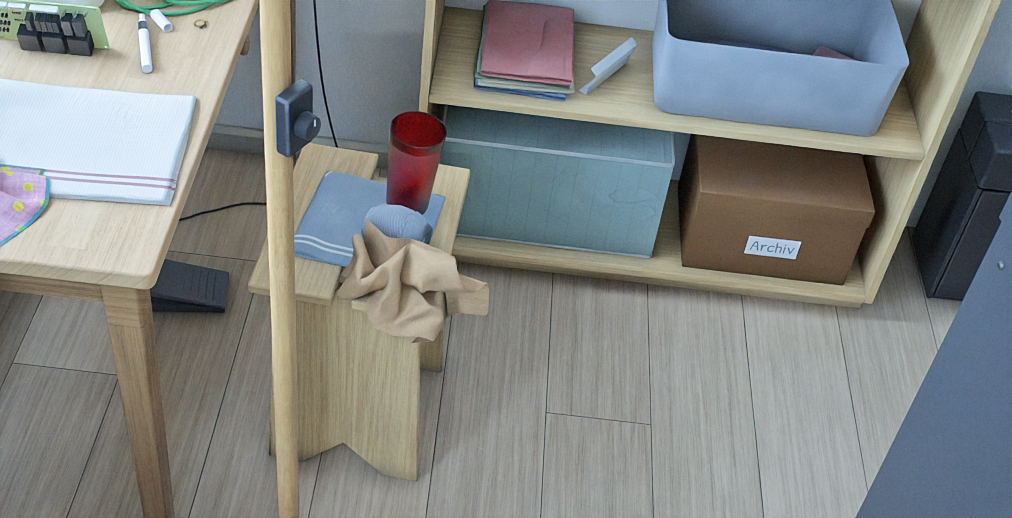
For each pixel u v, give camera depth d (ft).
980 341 5.053
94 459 7.109
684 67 7.243
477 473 7.283
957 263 8.423
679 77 7.296
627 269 8.246
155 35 5.895
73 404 7.367
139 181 5.134
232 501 6.996
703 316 8.353
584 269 8.273
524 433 7.522
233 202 8.717
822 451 7.634
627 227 8.164
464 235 8.304
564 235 8.249
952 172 8.450
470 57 7.721
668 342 8.157
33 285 5.060
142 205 5.072
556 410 7.669
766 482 7.429
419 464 7.291
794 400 7.903
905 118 7.687
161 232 4.973
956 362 5.240
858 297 8.271
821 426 7.773
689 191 8.338
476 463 7.333
